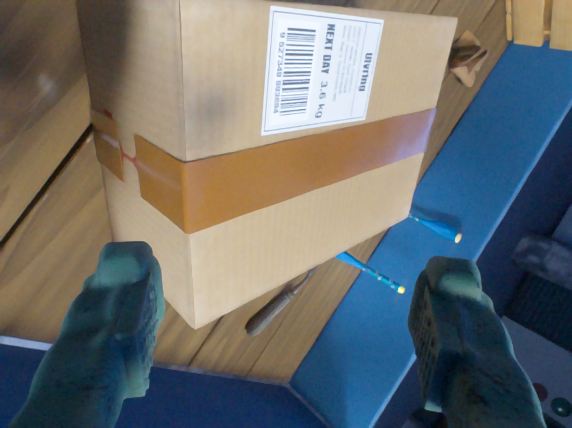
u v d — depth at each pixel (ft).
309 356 2.525
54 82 0.965
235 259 0.952
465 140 2.644
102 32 0.856
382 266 2.548
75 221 1.142
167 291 1.004
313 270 2.129
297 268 1.154
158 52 0.698
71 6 0.926
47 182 1.074
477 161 2.542
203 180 0.781
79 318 0.337
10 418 0.895
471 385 0.291
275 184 0.933
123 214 1.092
